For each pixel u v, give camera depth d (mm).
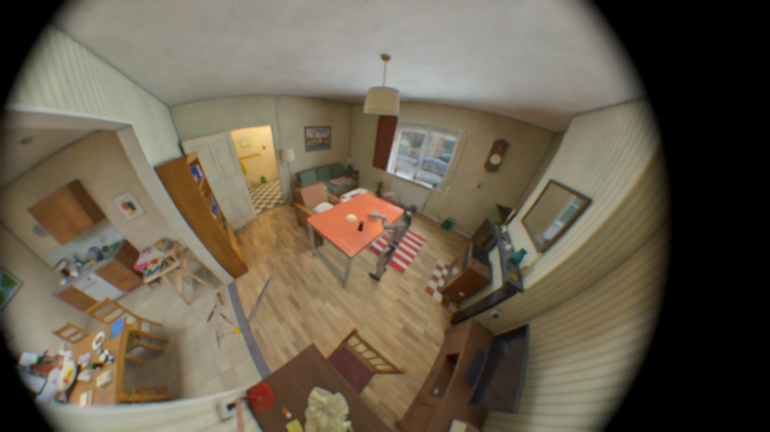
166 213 902
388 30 487
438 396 607
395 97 994
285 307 1623
